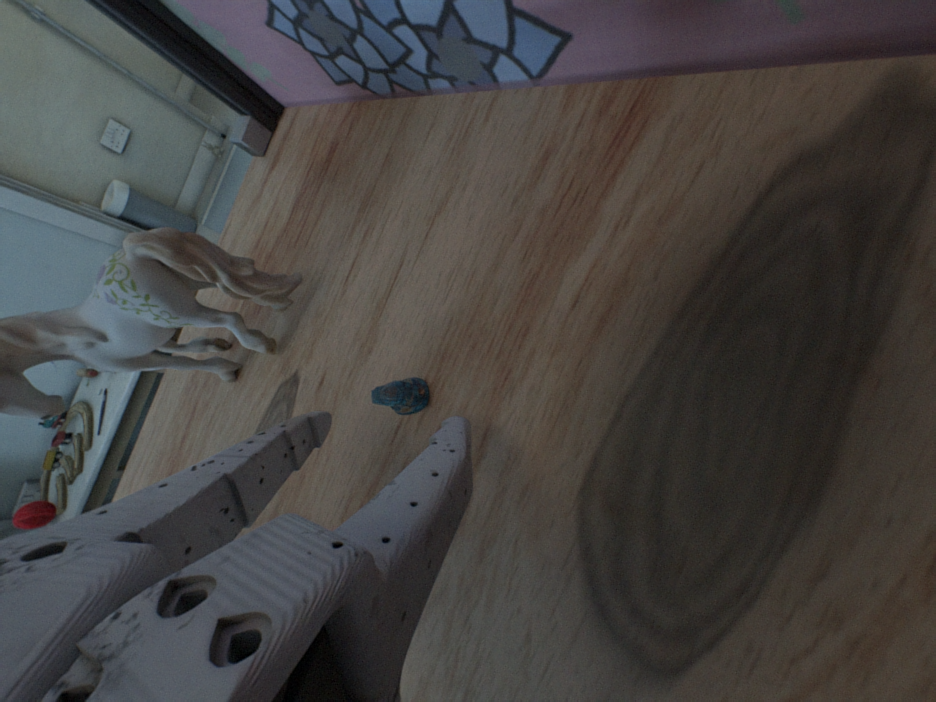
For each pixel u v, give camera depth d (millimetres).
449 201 150
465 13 120
